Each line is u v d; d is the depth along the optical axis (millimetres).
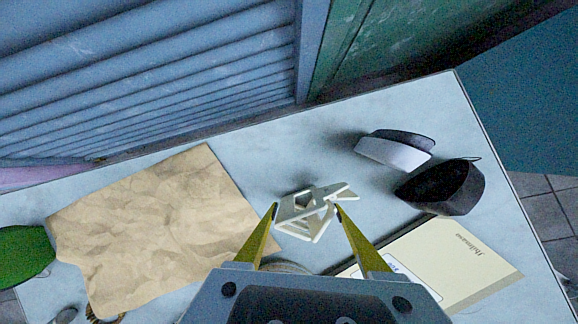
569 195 885
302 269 255
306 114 264
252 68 546
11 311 1241
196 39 379
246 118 1048
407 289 71
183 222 268
